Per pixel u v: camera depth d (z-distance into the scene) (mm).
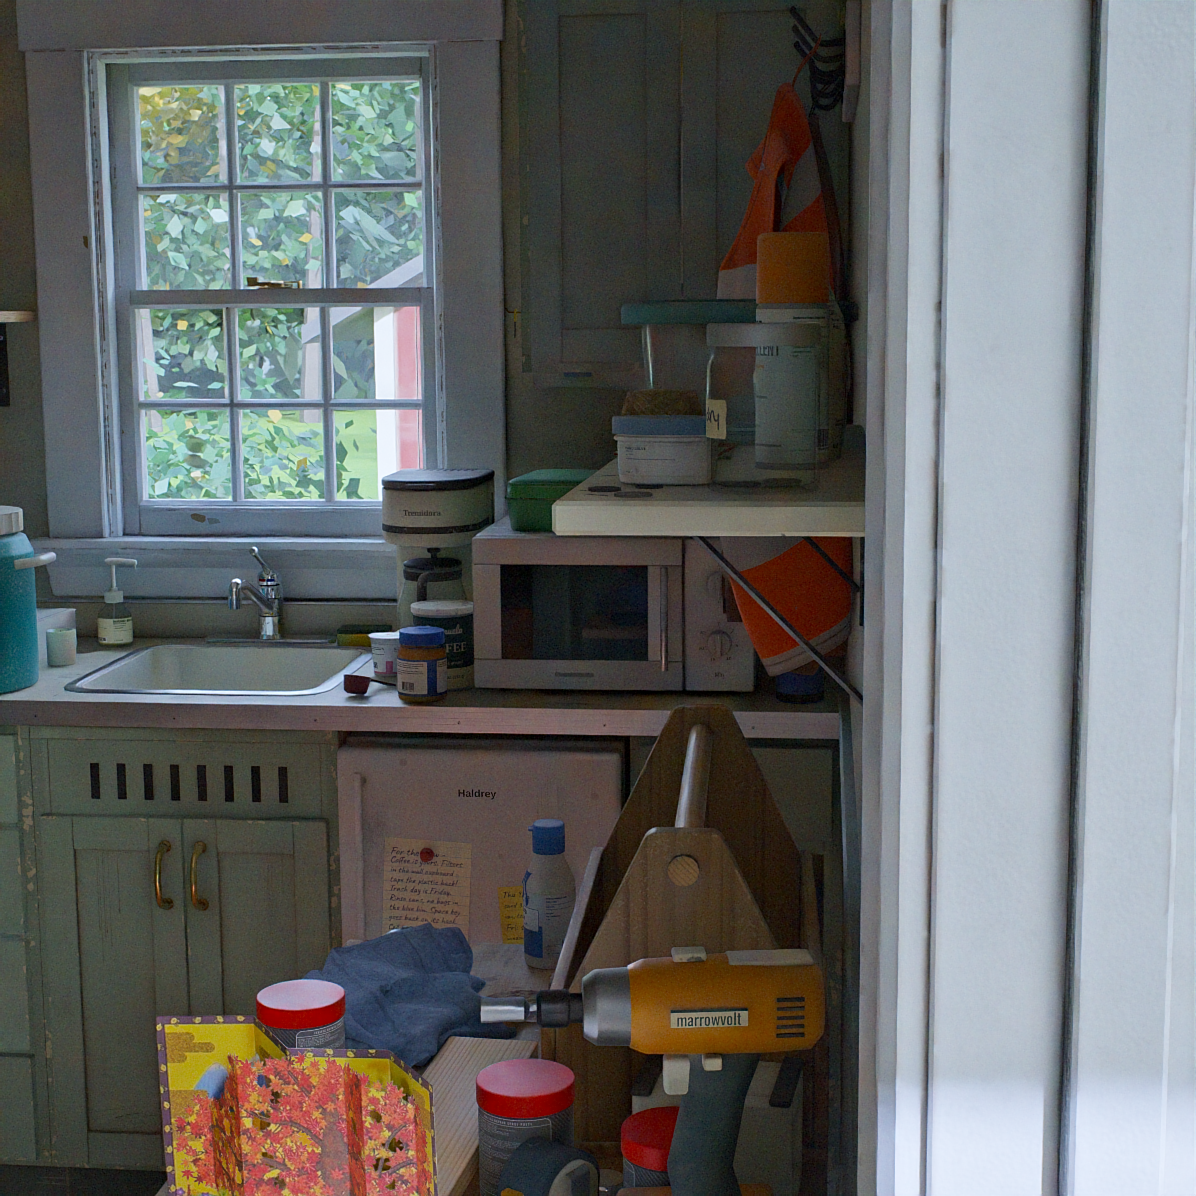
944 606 649
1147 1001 648
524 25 3188
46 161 3588
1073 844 645
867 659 704
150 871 3144
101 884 3165
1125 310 617
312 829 3102
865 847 714
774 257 1373
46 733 3150
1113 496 625
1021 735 652
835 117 3134
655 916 1524
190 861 3133
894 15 636
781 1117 1415
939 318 641
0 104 3603
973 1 620
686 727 1992
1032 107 622
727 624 3041
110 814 3158
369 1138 1311
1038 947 662
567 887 1991
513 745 3089
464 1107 1609
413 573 3345
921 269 640
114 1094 3217
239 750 3117
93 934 3180
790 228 2400
